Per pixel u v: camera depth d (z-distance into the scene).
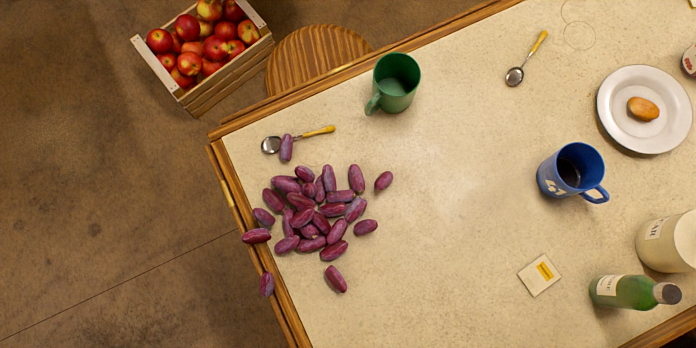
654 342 0.694
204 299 1.484
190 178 1.574
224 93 1.615
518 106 0.837
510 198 0.798
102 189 1.565
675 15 0.879
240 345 1.452
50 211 1.548
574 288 0.764
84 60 1.673
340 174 0.807
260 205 0.795
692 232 0.678
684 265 0.686
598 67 0.854
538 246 0.780
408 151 0.817
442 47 0.863
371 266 0.772
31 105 1.633
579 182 0.789
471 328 0.750
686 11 0.881
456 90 0.843
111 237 1.528
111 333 1.460
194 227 1.536
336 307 0.757
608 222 0.789
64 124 1.618
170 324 1.466
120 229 1.534
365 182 0.804
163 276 1.500
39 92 1.645
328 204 0.773
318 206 0.795
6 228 1.535
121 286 1.493
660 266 0.739
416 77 0.783
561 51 0.862
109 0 1.729
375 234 0.784
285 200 0.797
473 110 0.835
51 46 1.686
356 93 0.842
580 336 0.747
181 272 1.503
